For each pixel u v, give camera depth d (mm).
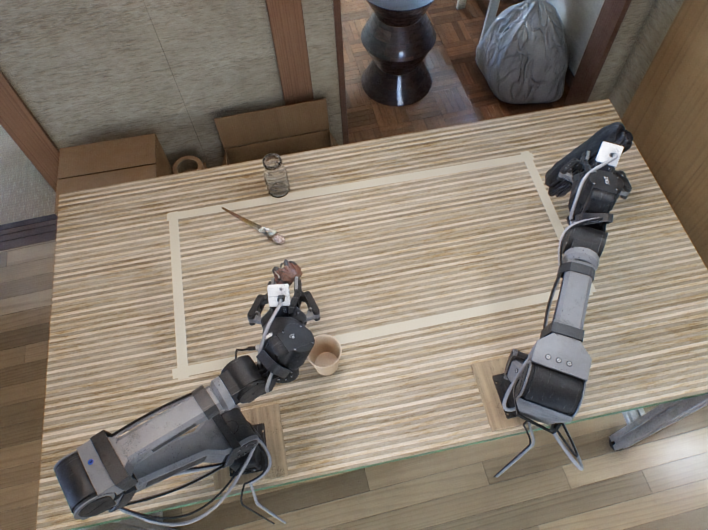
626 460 1872
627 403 1199
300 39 1808
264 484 1141
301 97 2016
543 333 859
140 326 1317
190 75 1841
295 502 1838
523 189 1475
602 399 1204
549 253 1380
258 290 1354
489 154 1535
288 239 1421
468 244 1399
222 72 1861
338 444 1175
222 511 1831
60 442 1193
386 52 2433
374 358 1263
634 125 2217
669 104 1998
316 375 1248
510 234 1410
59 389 1249
